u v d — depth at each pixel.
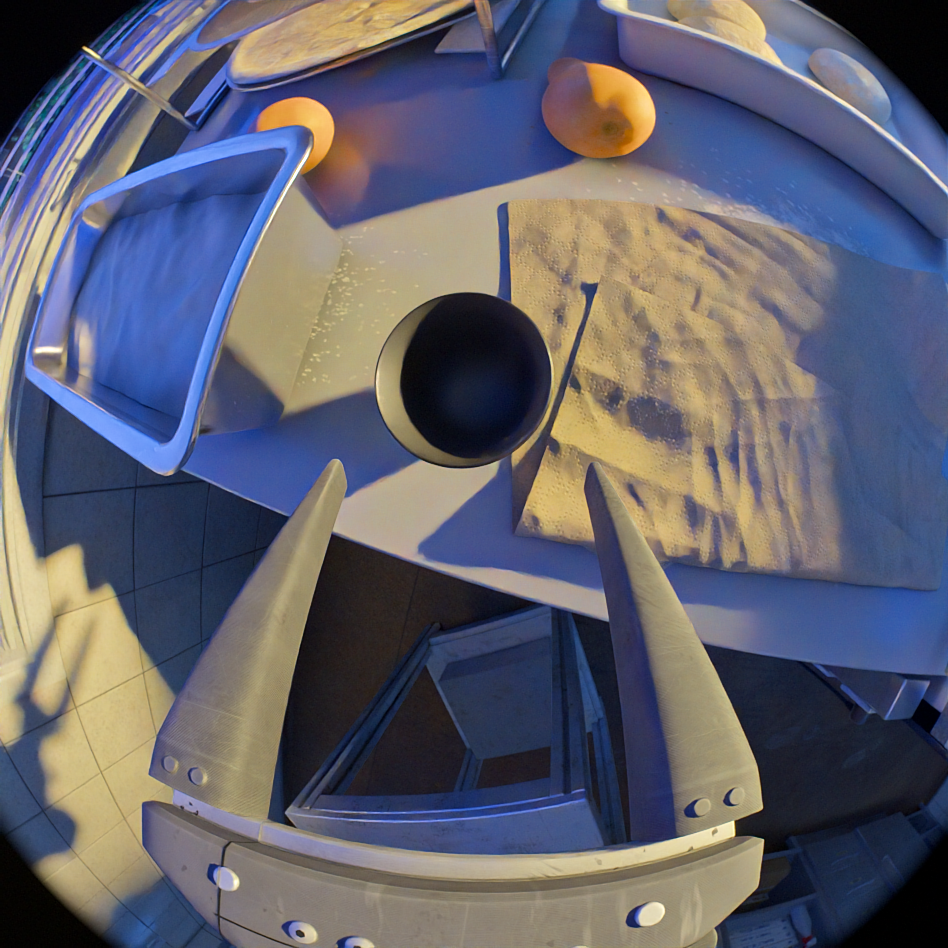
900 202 0.126
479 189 0.204
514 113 0.194
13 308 0.193
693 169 0.178
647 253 0.190
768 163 0.164
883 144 0.087
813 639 0.186
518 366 0.190
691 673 0.080
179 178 0.146
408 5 0.155
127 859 0.357
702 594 0.200
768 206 0.171
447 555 0.222
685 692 0.077
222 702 0.074
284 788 1.303
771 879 0.747
